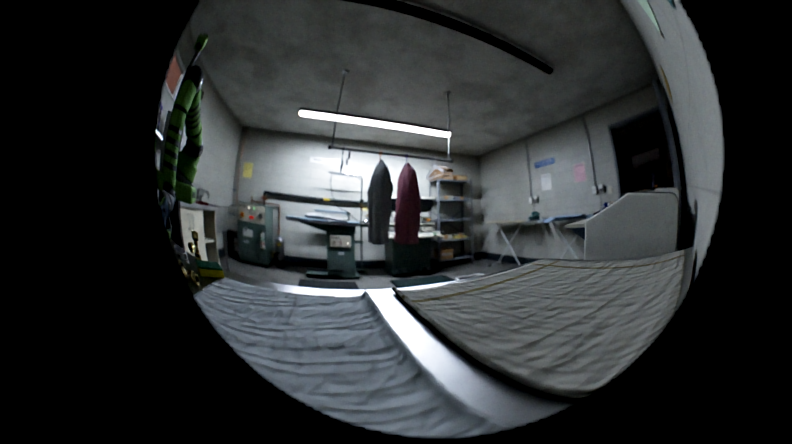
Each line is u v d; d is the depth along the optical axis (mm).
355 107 2913
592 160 2839
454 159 5175
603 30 1371
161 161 302
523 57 1815
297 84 2208
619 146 4376
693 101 186
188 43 706
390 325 259
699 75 91
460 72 2237
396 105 2922
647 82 1911
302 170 3614
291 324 200
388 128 3694
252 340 105
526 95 2653
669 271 191
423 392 113
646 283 217
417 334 255
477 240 4930
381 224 1799
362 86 2423
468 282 518
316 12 1290
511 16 1453
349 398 82
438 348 214
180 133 271
